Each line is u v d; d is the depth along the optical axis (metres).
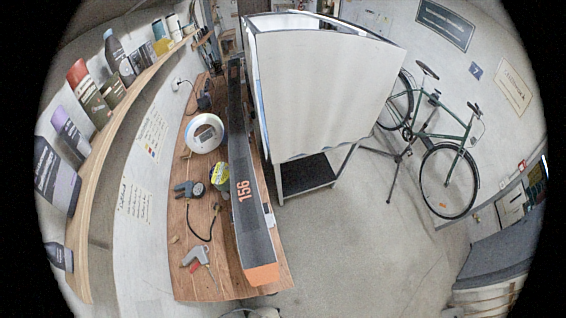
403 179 1.619
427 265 1.010
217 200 0.598
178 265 0.429
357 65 0.439
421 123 1.304
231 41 3.046
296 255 1.219
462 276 0.675
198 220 0.545
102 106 0.132
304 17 0.856
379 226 1.332
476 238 0.943
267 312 0.752
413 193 1.510
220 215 0.565
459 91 0.674
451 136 0.711
